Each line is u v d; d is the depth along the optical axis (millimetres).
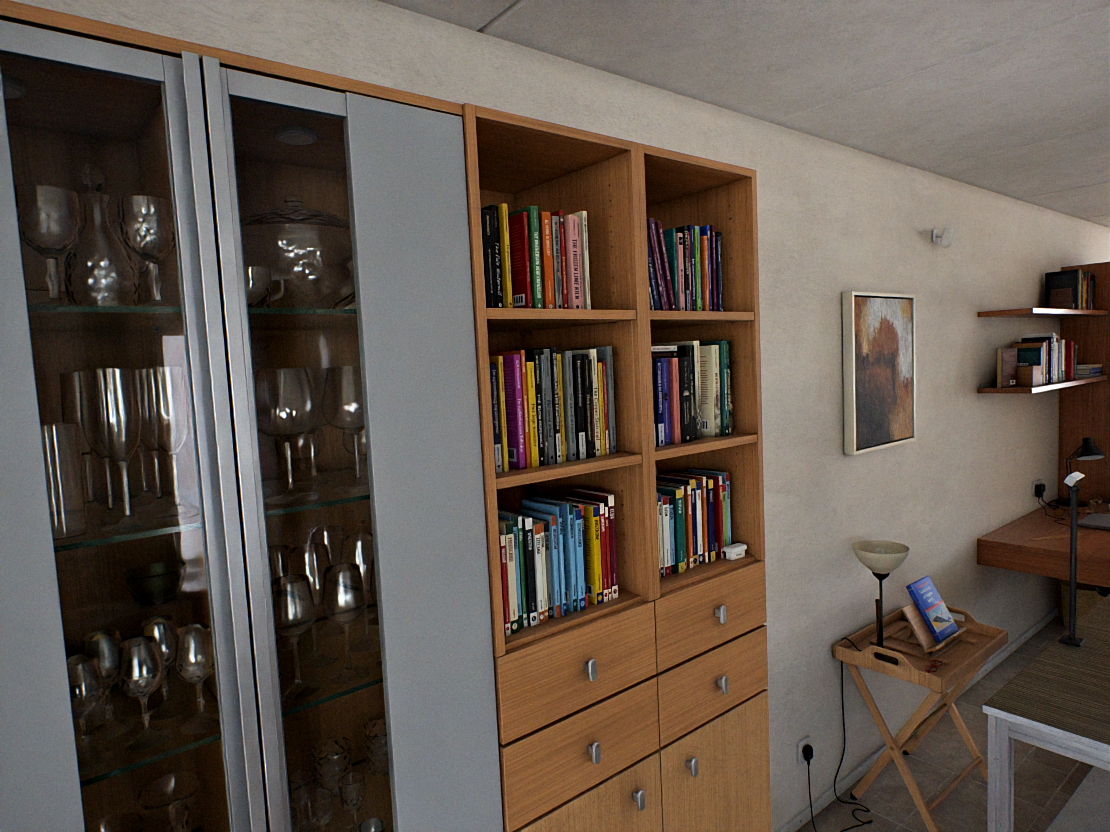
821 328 2674
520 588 1336
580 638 1359
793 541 2602
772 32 1737
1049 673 2071
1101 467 4384
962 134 2659
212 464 937
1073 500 2228
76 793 851
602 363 1452
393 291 1093
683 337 1866
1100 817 2316
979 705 3524
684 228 1581
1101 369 4314
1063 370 3923
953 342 3450
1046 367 3749
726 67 1935
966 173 3271
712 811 1645
